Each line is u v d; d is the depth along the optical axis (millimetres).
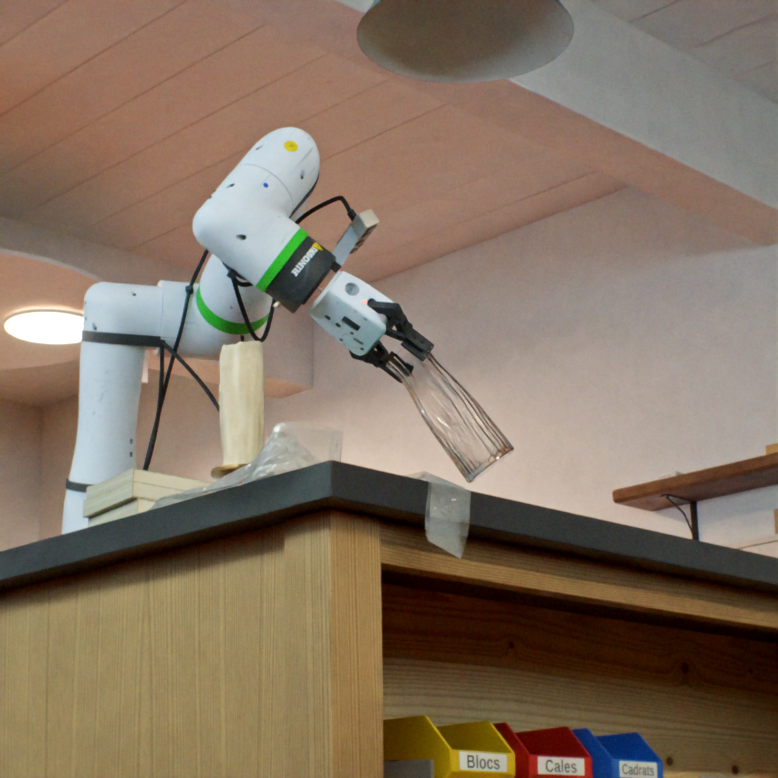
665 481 6390
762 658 2614
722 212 6206
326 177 6966
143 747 1830
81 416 2718
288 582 1689
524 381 7350
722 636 2549
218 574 1792
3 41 5736
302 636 1659
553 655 2261
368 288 2344
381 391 8002
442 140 6639
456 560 1786
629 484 6819
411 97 6271
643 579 2010
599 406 7015
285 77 6090
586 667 2305
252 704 1712
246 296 2620
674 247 6886
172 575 1850
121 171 6852
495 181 7050
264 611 1726
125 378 2703
